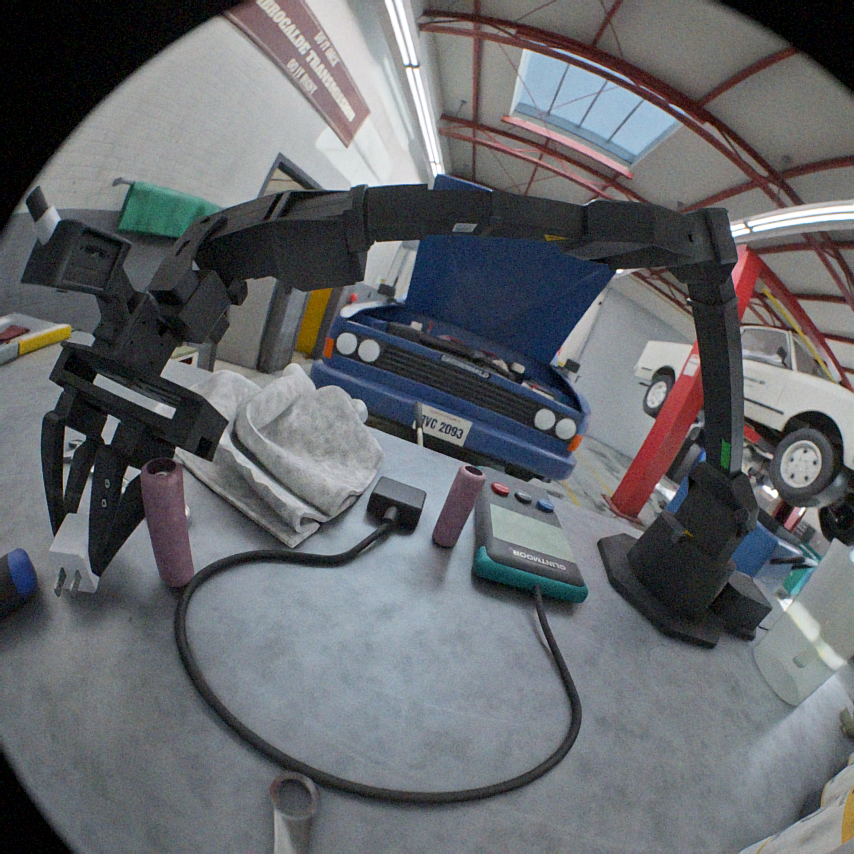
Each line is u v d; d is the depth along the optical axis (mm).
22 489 72
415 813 97
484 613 232
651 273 6465
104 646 76
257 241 126
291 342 3298
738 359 218
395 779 109
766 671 287
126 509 109
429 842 86
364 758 112
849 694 1821
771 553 782
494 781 123
